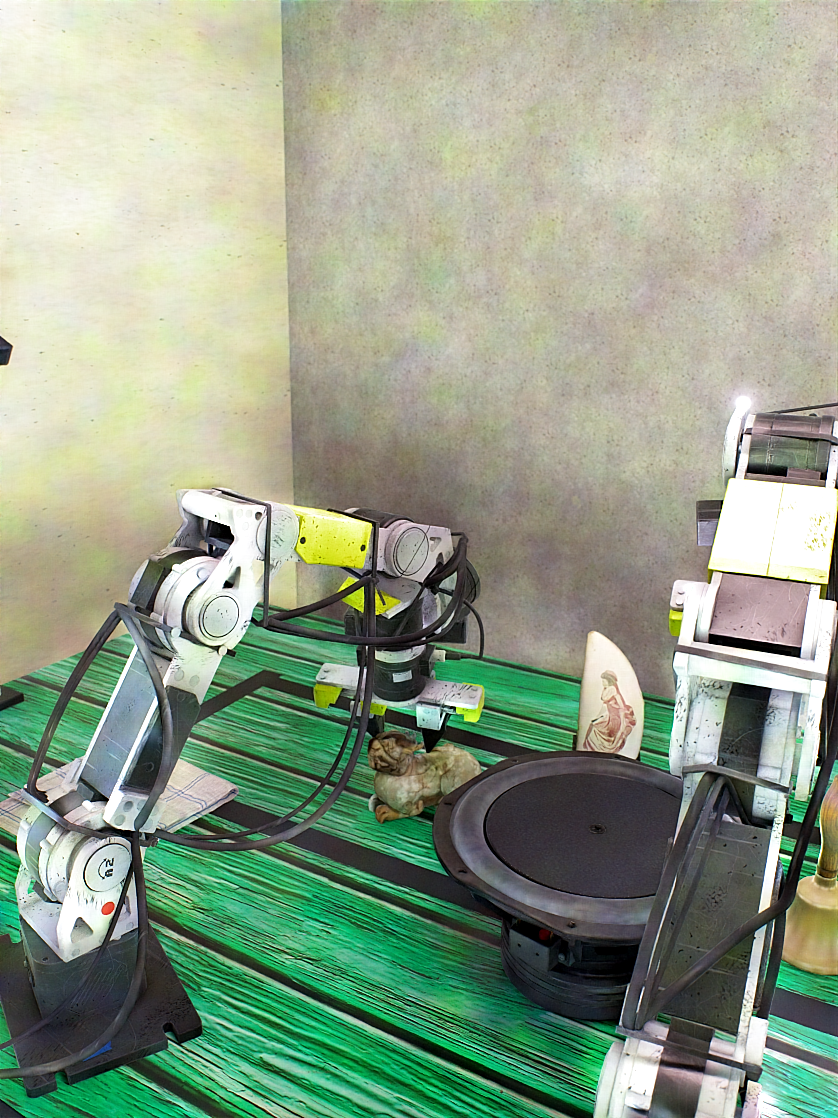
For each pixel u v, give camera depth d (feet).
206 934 2.684
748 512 1.907
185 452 5.141
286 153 5.372
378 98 4.980
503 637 5.398
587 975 2.345
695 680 1.868
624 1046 1.657
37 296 4.218
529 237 4.731
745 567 1.818
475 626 5.481
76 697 4.126
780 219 4.096
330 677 3.162
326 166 5.253
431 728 3.113
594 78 4.365
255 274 5.358
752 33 3.964
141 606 2.316
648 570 4.833
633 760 2.811
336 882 2.922
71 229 4.304
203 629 2.320
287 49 5.198
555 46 4.422
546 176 4.606
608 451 4.791
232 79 4.956
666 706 4.094
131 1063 2.234
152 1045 2.254
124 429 4.764
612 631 5.026
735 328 4.314
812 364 4.176
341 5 4.957
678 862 1.644
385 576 2.804
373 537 2.696
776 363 4.257
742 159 4.116
